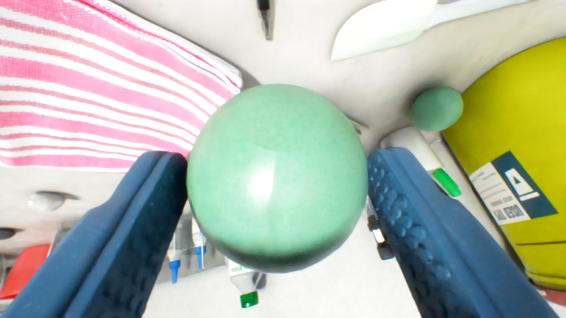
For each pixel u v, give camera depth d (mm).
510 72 280
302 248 51
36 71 156
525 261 315
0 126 181
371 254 450
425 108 286
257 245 50
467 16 215
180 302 557
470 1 193
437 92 278
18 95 167
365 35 198
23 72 153
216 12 161
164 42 155
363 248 459
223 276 543
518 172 279
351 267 454
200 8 156
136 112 210
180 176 66
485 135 313
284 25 181
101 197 367
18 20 124
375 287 427
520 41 264
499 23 232
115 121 214
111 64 165
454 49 251
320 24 187
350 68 240
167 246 58
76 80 171
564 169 237
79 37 143
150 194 51
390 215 60
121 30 139
